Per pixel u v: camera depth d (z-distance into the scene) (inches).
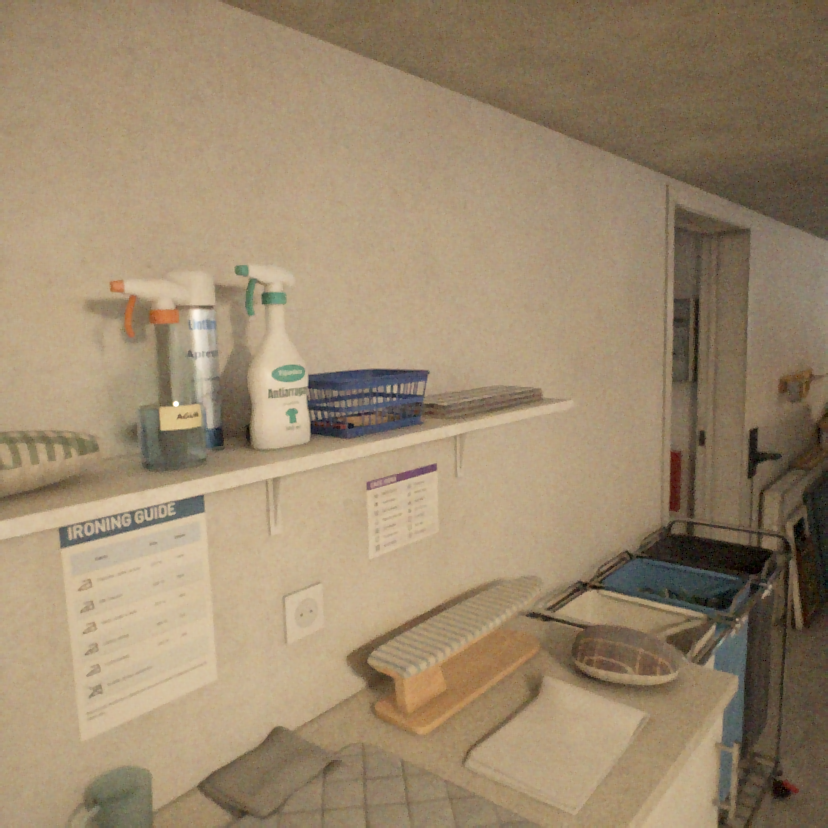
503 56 48.41
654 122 65.75
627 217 82.30
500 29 43.82
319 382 39.64
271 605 44.54
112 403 35.67
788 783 88.23
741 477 126.96
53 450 28.22
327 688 48.85
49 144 32.45
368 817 37.45
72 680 34.87
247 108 40.79
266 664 44.51
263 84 41.54
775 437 146.11
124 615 36.81
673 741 43.97
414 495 54.88
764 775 93.39
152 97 36.22
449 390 57.59
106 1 34.00
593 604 74.51
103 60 34.11
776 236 136.94
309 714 47.67
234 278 40.88
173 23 36.82
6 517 24.32
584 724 45.48
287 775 40.44
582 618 73.85
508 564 66.43
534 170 65.67
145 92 35.91
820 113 63.38
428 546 56.72
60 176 32.94
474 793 39.67
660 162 83.03
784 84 55.19
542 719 46.56
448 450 57.99
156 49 36.20
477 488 61.61
